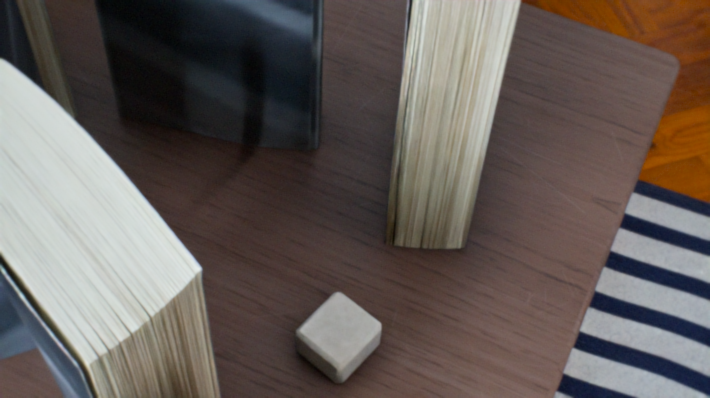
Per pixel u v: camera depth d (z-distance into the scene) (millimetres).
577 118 539
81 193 282
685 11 1222
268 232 489
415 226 472
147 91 507
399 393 441
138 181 504
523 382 446
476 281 476
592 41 574
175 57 481
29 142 292
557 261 484
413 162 433
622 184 514
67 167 287
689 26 1207
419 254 484
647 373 924
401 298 469
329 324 439
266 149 519
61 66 497
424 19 366
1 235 272
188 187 503
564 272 481
